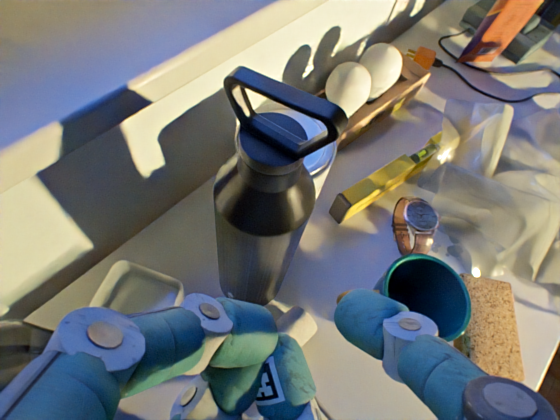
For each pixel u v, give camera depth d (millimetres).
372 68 490
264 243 247
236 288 353
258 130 201
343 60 616
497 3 560
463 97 622
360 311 123
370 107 544
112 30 281
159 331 84
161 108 356
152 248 432
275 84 177
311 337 404
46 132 233
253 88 177
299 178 228
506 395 83
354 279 442
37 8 284
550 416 77
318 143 180
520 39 653
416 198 443
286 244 260
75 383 60
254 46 403
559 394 1150
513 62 676
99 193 370
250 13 311
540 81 666
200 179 513
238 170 223
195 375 373
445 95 619
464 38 703
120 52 271
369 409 376
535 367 417
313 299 425
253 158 198
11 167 228
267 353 113
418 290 411
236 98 193
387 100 555
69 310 389
